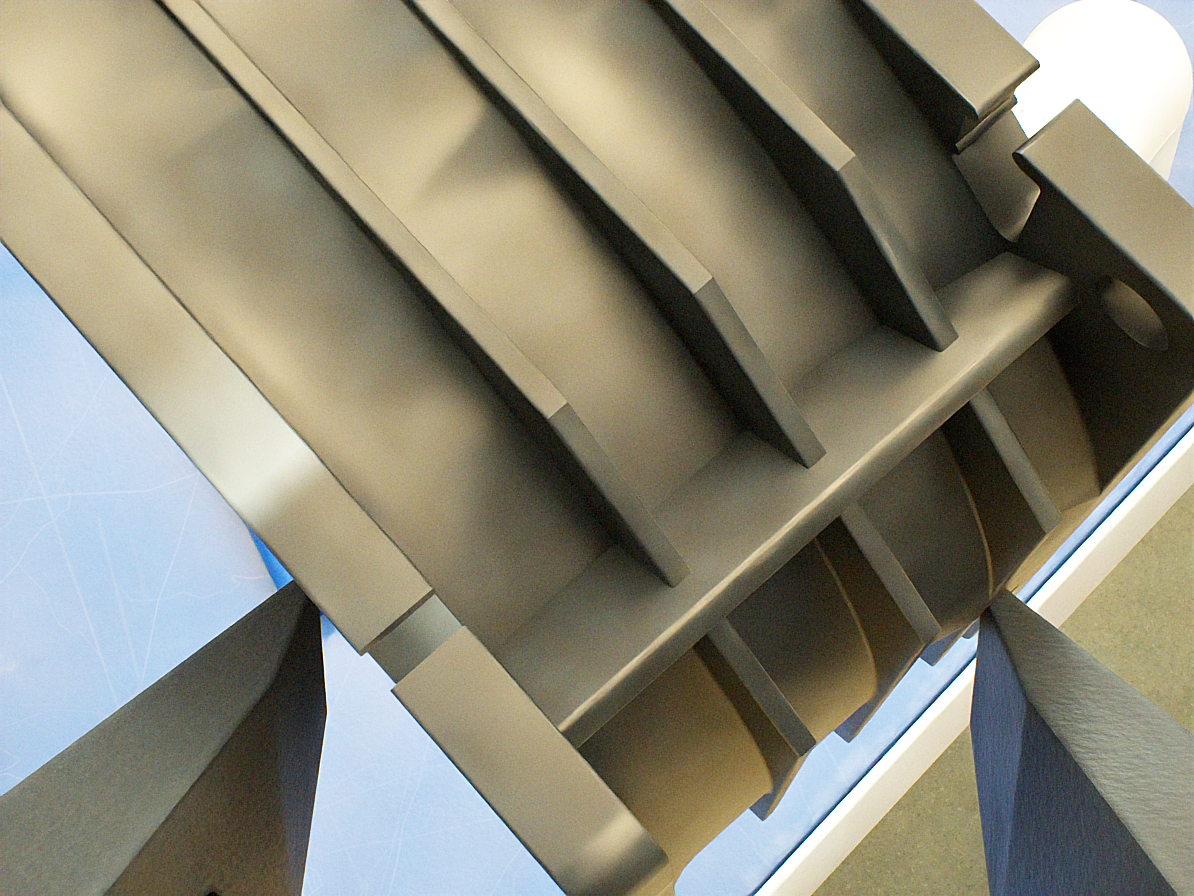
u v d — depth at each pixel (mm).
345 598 82
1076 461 105
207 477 83
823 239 93
